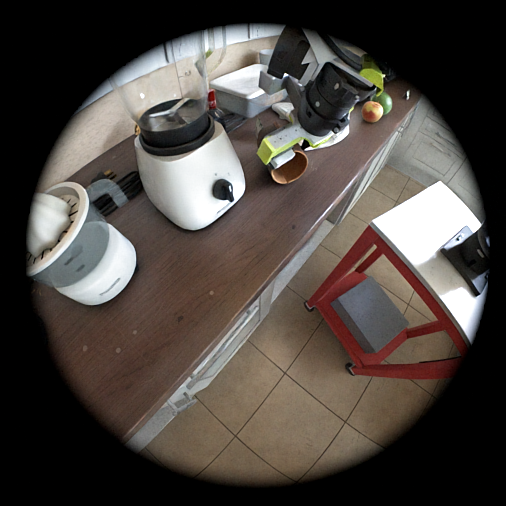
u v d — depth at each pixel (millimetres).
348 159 465
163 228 373
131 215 390
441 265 409
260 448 874
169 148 257
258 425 926
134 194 412
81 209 212
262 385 1015
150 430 775
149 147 260
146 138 259
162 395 248
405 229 454
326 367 1051
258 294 334
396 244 434
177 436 893
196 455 852
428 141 1393
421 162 1550
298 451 863
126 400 242
